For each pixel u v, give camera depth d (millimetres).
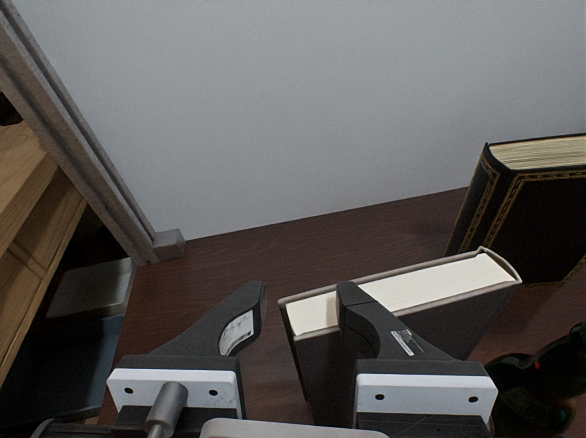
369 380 99
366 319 141
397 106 433
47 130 347
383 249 486
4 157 581
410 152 491
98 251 1299
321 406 276
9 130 670
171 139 417
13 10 296
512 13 372
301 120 426
